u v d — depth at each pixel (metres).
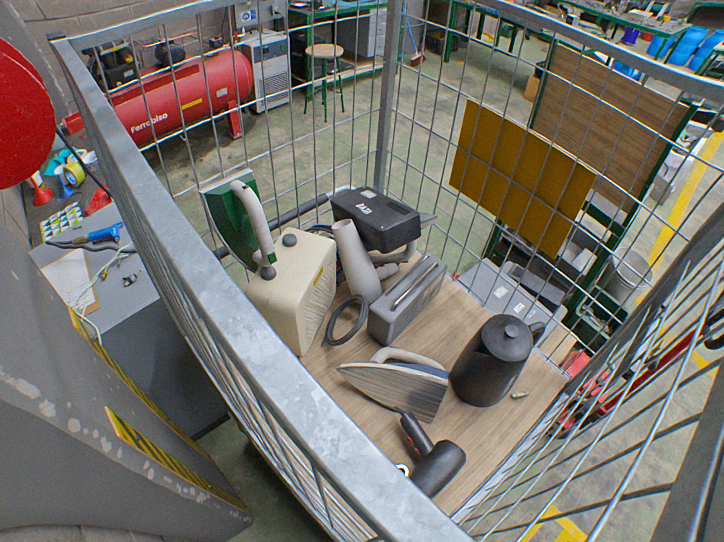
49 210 1.381
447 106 3.754
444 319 1.053
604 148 1.452
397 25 0.815
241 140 3.214
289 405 0.131
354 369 0.866
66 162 1.581
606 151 1.451
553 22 0.540
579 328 1.997
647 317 0.642
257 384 0.136
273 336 0.148
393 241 0.930
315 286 0.868
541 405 0.896
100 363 0.733
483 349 0.777
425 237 2.558
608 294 2.037
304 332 0.889
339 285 1.091
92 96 0.289
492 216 2.723
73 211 1.376
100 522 0.609
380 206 0.994
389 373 0.839
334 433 0.126
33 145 0.725
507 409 0.891
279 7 2.914
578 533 1.404
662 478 1.544
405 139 3.294
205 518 1.001
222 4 0.540
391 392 0.860
